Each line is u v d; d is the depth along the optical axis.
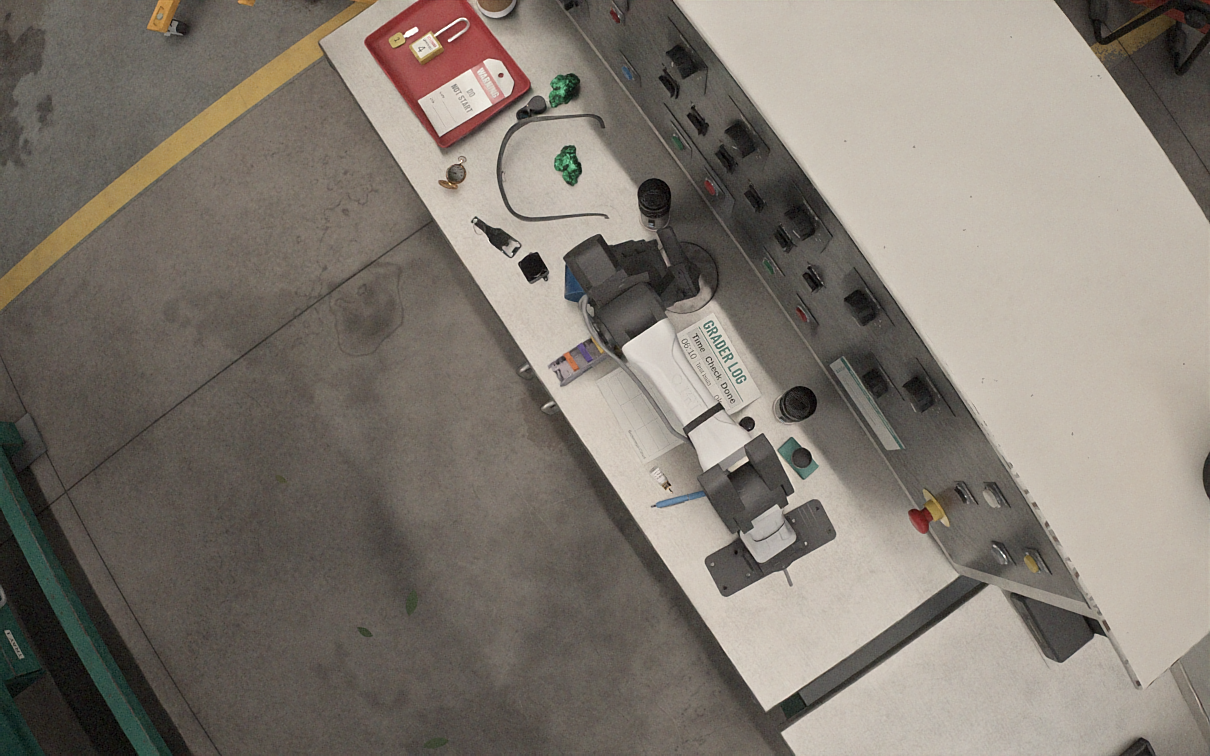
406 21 1.720
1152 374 0.845
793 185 1.125
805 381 1.633
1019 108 0.872
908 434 1.341
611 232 1.671
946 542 1.514
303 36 2.683
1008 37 0.878
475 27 1.713
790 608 1.605
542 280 1.672
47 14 2.753
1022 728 1.563
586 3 1.484
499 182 1.644
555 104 1.683
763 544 1.390
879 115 0.879
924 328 0.861
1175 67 2.486
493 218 1.685
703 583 1.617
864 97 0.881
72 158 2.700
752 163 1.231
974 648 1.580
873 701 1.584
